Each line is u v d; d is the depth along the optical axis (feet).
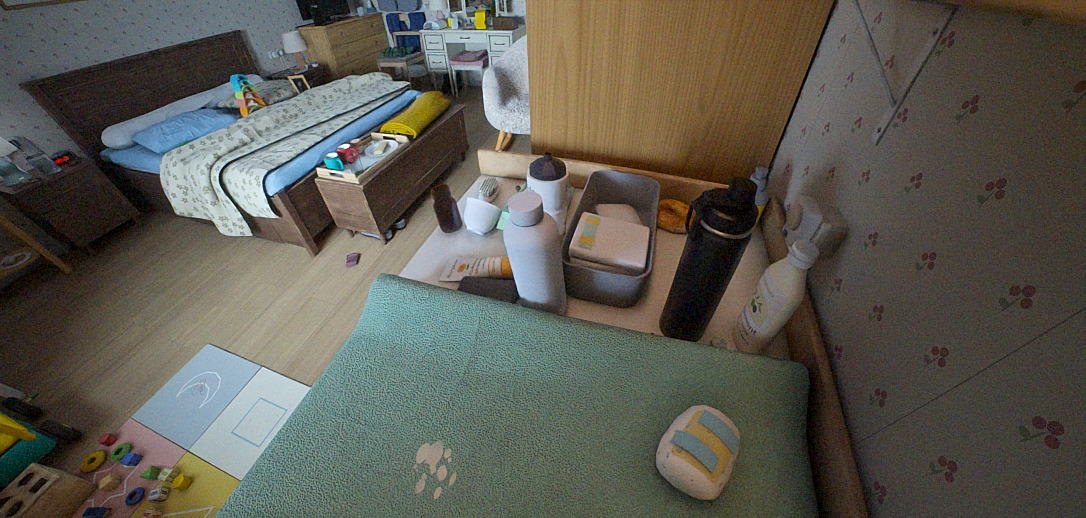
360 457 1.216
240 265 6.160
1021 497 0.619
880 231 1.275
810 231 1.566
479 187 2.763
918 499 0.859
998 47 0.839
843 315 1.427
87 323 5.014
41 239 5.987
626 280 1.715
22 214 5.500
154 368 4.487
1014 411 0.675
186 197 5.814
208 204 5.601
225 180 5.556
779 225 2.114
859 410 1.194
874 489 1.025
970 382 0.796
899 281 1.129
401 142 6.610
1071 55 0.655
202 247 6.535
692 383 1.405
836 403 1.252
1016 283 0.726
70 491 3.063
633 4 2.128
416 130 6.695
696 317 1.563
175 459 3.601
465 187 8.144
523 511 1.112
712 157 2.699
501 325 1.568
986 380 0.755
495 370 1.512
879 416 1.088
